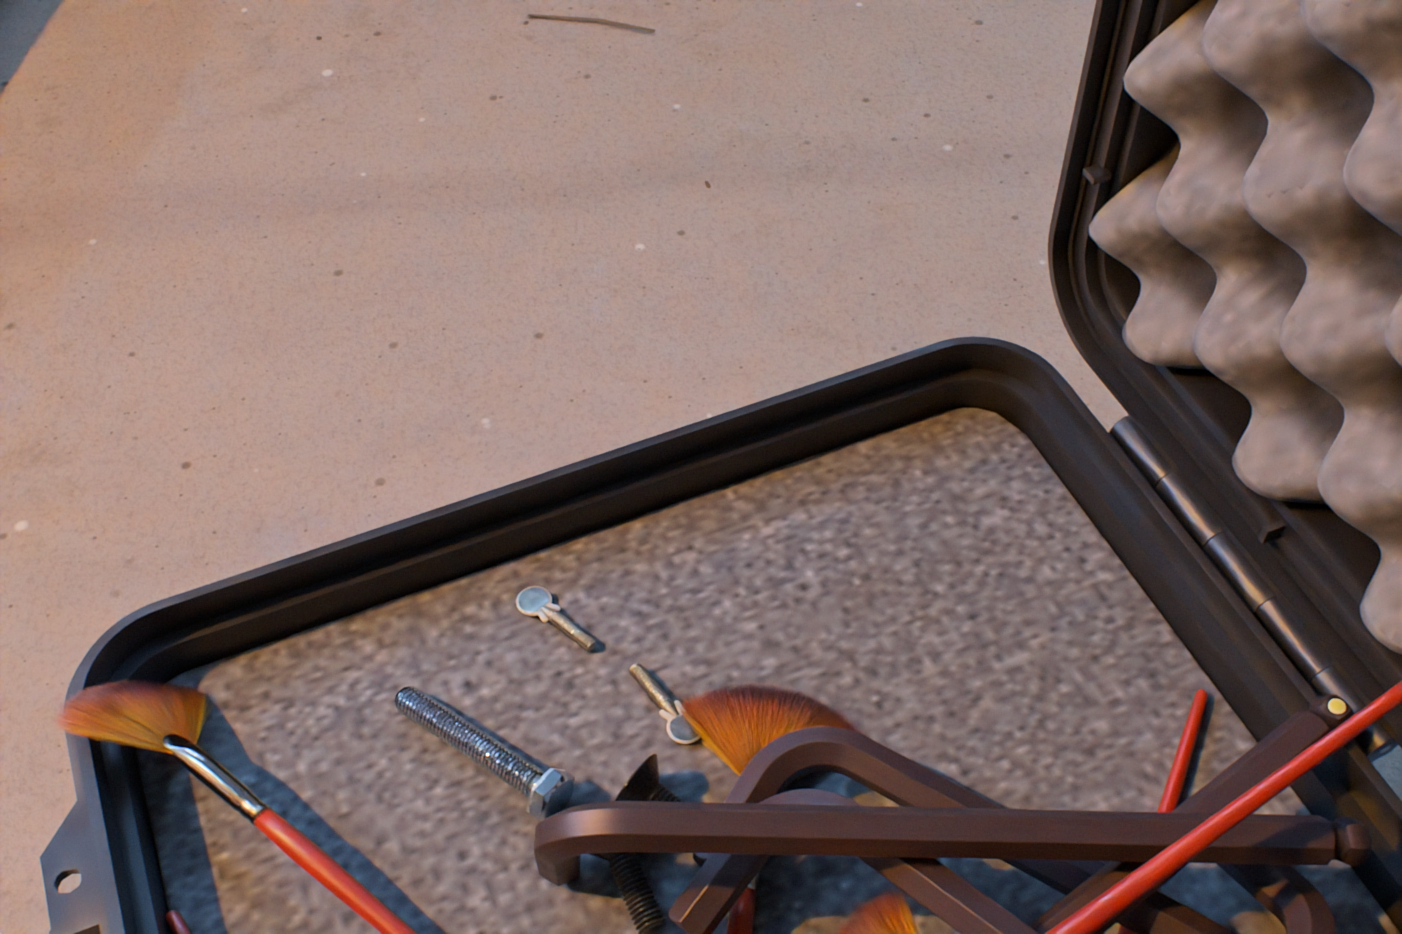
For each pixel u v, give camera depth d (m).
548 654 0.418
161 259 0.716
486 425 0.644
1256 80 0.351
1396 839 0.361
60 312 0.695
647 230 0.720
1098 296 0.450
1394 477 0.356
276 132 0.775
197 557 0.603
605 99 0.785
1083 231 0.442
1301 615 0.390
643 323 0.681
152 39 0.829
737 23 0.825
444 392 0.657
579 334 0.677
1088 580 0.430
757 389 0.653
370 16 0.838
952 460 0.459
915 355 0.456
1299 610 0.391
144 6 0.850
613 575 0.435
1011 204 0.726
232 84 0.801
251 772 0.397
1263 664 0.392
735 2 0.838
